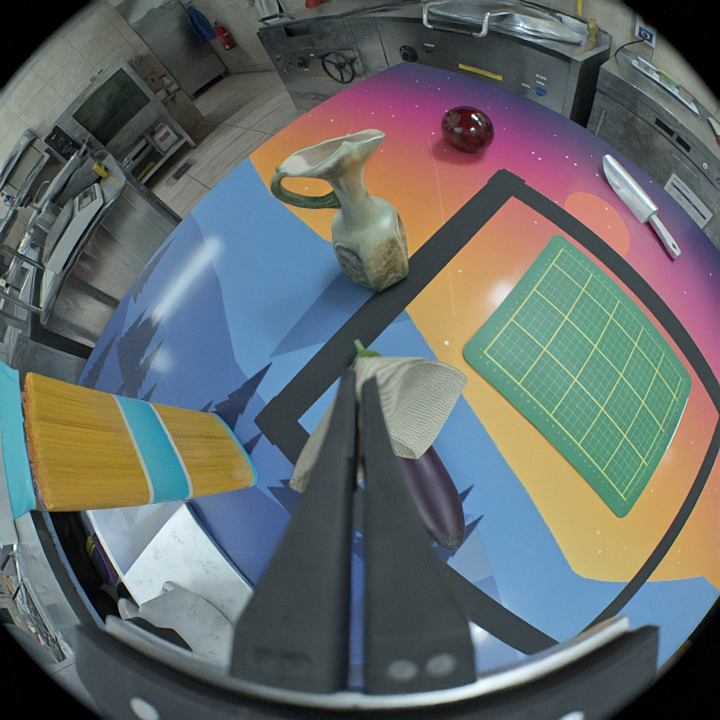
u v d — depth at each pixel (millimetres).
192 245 458
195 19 1409
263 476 329
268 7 1168
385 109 442
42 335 649
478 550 254
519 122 369
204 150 2039
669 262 252
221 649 230
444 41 581
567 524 233
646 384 237
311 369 346
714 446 169
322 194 410
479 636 217
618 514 212
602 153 317
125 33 723
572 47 347
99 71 909
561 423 262
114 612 650
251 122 1969
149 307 452
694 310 225
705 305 216
